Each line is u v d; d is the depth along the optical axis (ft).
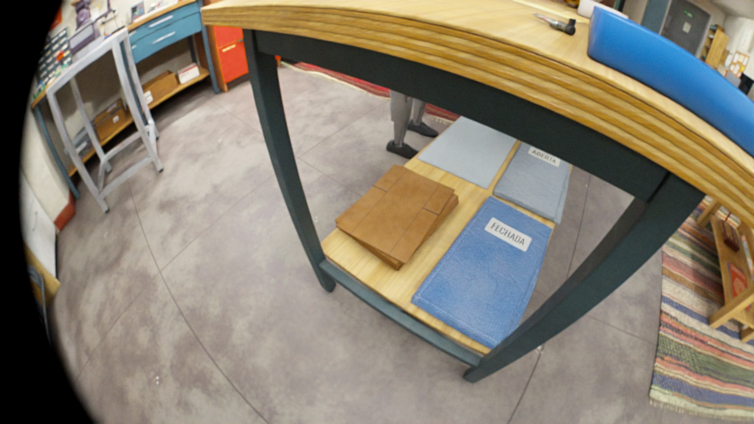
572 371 2.526
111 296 1.878
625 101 0.385
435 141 4.020
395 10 0.511
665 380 2.266
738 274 2.979
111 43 1.754
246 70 6.316
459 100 0.762
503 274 2.565
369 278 2.430
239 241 3.195
